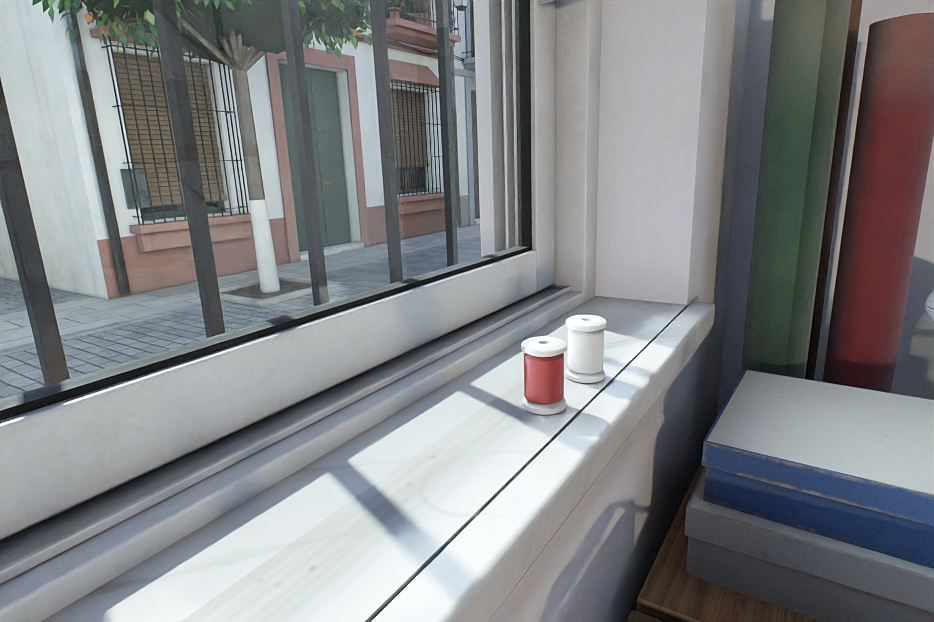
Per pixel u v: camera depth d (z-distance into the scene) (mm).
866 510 392
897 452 419
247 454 282
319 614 197
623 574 486
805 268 576
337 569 219
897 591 382
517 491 266
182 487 255
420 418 347
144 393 255
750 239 777
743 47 705
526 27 525
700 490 475
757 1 710
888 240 563
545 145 567
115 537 224
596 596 424
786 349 593
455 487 271
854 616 403
